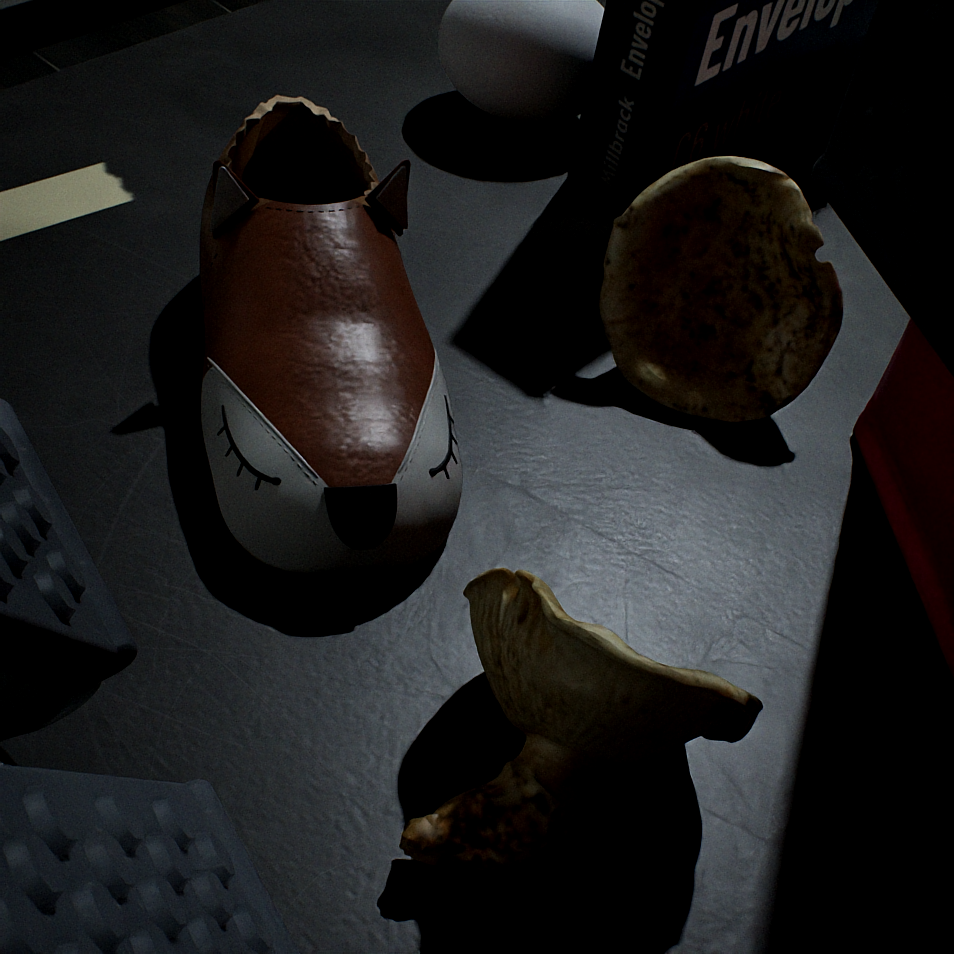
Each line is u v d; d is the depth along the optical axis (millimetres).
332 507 321
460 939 280
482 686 321
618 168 444
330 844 290
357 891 284
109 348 378
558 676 274
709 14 408
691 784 311
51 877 57
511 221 441
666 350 390
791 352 385
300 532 323
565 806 285
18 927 52
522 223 441
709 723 285
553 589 343
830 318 380
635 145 436
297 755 303
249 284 349
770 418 396
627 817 304
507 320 409
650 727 277
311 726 308
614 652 265
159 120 451
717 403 387
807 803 312
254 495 326
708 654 336
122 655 88
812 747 323
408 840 280
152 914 67
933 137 78
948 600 348
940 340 89
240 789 295
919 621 353
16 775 62
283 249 351
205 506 346
